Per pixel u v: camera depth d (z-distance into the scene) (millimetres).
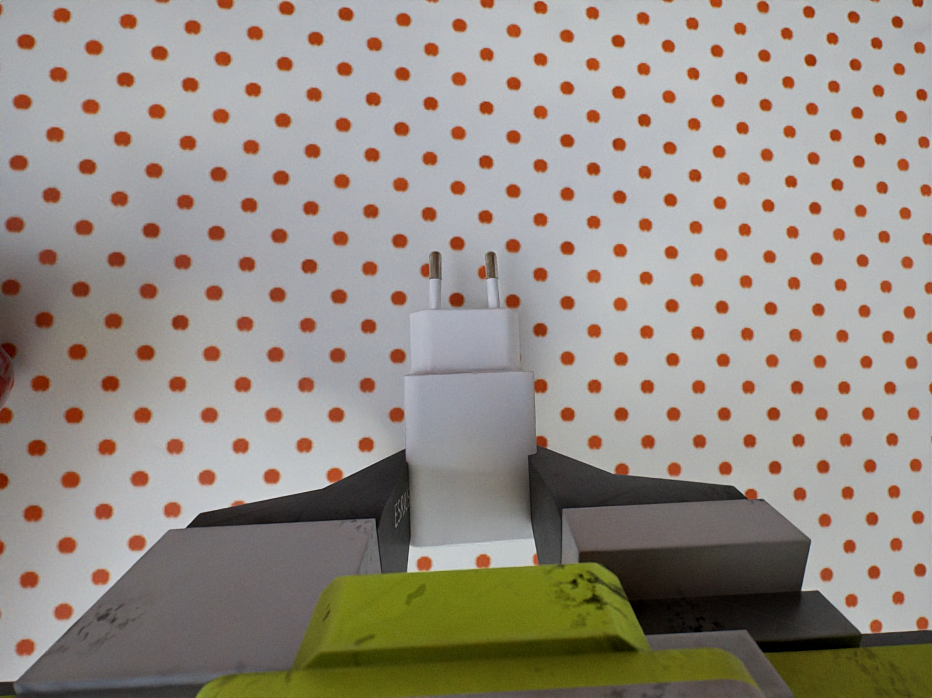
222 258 139
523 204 151
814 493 159
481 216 149
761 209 162
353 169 145
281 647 52
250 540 72
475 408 118
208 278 138
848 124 168
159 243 137
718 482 155
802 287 162
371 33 148
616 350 153
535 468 105
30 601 128
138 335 135
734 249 160
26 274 132
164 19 141
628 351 153
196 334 137
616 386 152
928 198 170
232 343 138
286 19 145
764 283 160
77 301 134
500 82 153
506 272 150
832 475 160
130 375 134
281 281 141
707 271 158
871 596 159
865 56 170
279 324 140
